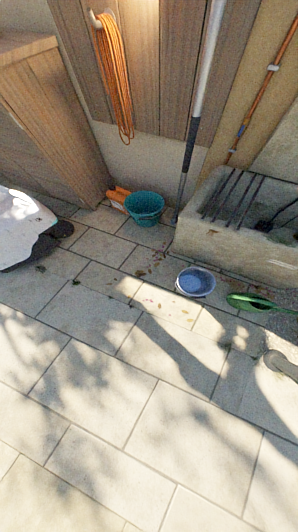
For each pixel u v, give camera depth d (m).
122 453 0.734
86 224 1.267
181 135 0.722
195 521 0.653
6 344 0.913
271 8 0.374
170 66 0.521
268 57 0.441
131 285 1.063
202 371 0.867
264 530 0.646
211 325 0.965
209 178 0.730
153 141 0.821
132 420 0.781
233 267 0.982
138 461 0.724
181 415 0.791
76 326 0.956
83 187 1.061
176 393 0.826
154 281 1.077
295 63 0.434
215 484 0.696
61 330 0.946
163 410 0.798
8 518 0.652
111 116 0.767
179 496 0.680
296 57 0.424
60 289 1.050
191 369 0.871
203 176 0.912
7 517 0.653
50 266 1.115
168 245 1.195
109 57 0.550
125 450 0.738
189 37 0.450
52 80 0.630
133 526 0.646
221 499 0.679
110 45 0.494
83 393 0.824
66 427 0.768
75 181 0.981
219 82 0.514
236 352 0.905
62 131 0.762
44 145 0.729
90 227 1.257
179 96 0.588
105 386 0.836
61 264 1.121
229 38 0.427
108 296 1.017
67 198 1.185
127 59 0.545
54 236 1.097
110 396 0.819
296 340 0.936
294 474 0.711
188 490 0.689
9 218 0.840
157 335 0.940
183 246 0.963
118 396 0.819
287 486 0.696
